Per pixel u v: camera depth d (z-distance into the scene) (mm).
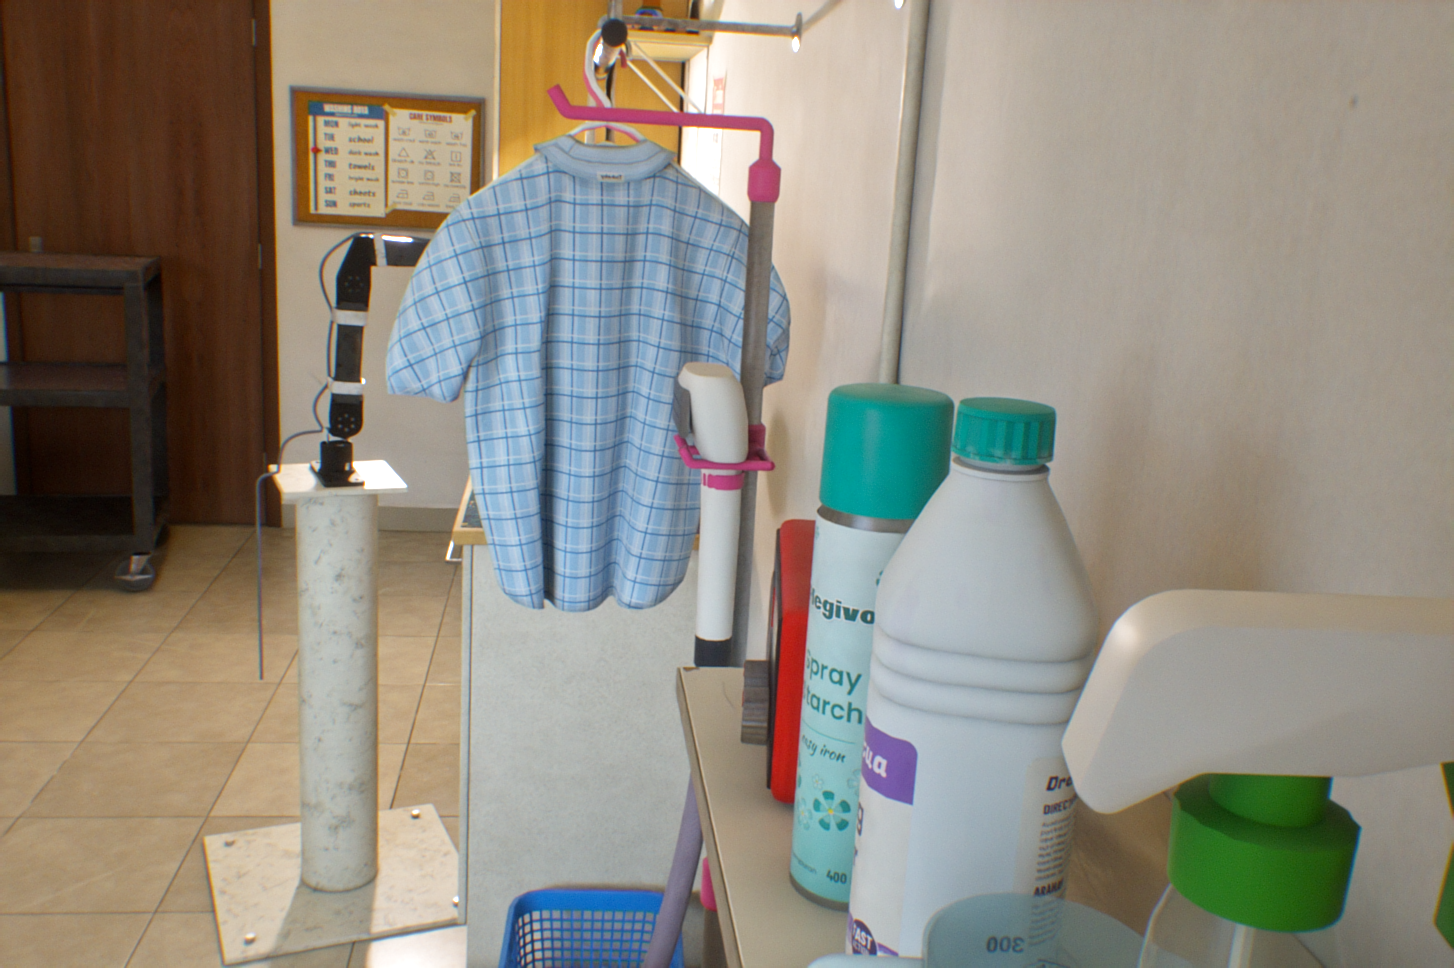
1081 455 909
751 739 725
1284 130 665
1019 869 488
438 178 5152
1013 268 1059
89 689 3770
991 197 1120
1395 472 568
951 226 1234
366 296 2578
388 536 5368
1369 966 577
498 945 2590
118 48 4939
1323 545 620
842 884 625
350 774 2763
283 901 2768
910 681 482
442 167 5144
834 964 419
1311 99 641
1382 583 575
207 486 5349
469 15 5037
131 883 2826
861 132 1628
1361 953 583
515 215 1556
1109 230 874
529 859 2554
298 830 3050
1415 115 563
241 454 5333
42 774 3271
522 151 4191
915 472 581
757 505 2393
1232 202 714
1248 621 258
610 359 1627
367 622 2718
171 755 3405
